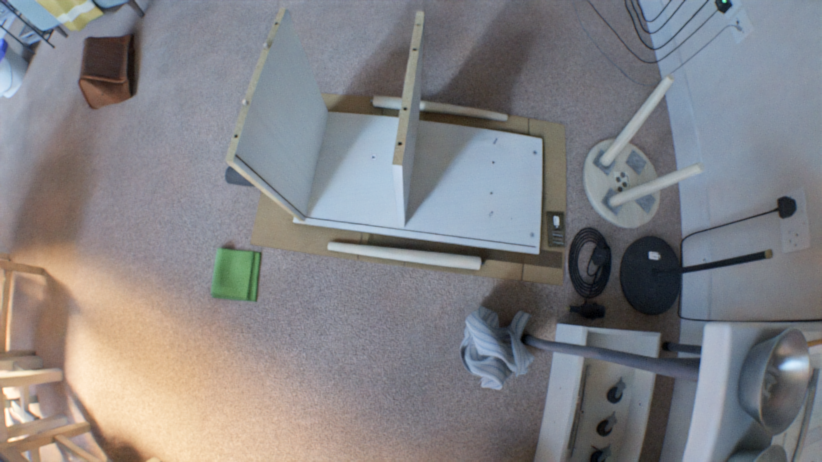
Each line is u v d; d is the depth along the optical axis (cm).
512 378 89.5
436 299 94.1
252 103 56.0
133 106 108.9
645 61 109.9
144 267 96.6
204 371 90.4
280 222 98.2
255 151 60.7
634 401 84.2
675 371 38.7
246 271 94.8
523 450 85.2
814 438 18.5
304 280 95.4
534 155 99.5
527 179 98.1
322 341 92.2
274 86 63.1
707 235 84.0
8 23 133.5
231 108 106.8
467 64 108.5
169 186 101.8
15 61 108.3
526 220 95.7
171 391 88.9
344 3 115.1
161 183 102.1
